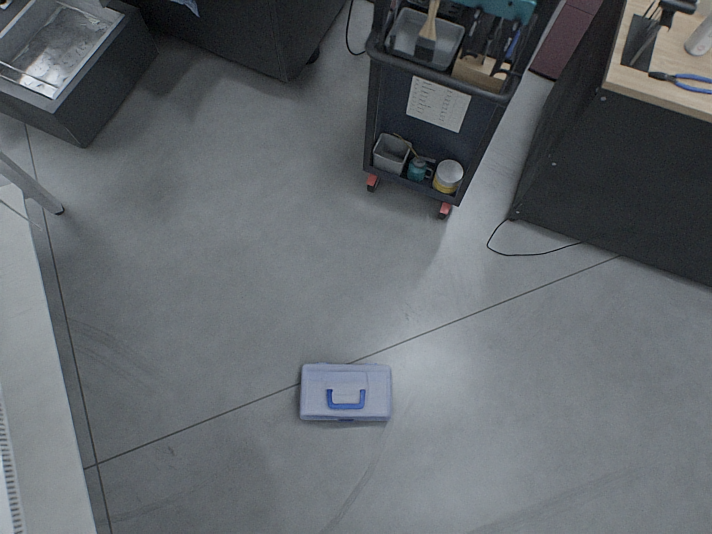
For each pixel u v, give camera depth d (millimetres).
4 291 1800
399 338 2011
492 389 1949
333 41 2526
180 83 2418
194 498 1796
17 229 1883
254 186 2234
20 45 2157
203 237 2144
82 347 1973
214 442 1862
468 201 2230
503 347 2007
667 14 1240
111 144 2293
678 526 1797
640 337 2033
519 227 2191
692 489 1840
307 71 2459
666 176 1593
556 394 1948
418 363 1978
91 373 1939
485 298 2076
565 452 1875
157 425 1878
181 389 1925
